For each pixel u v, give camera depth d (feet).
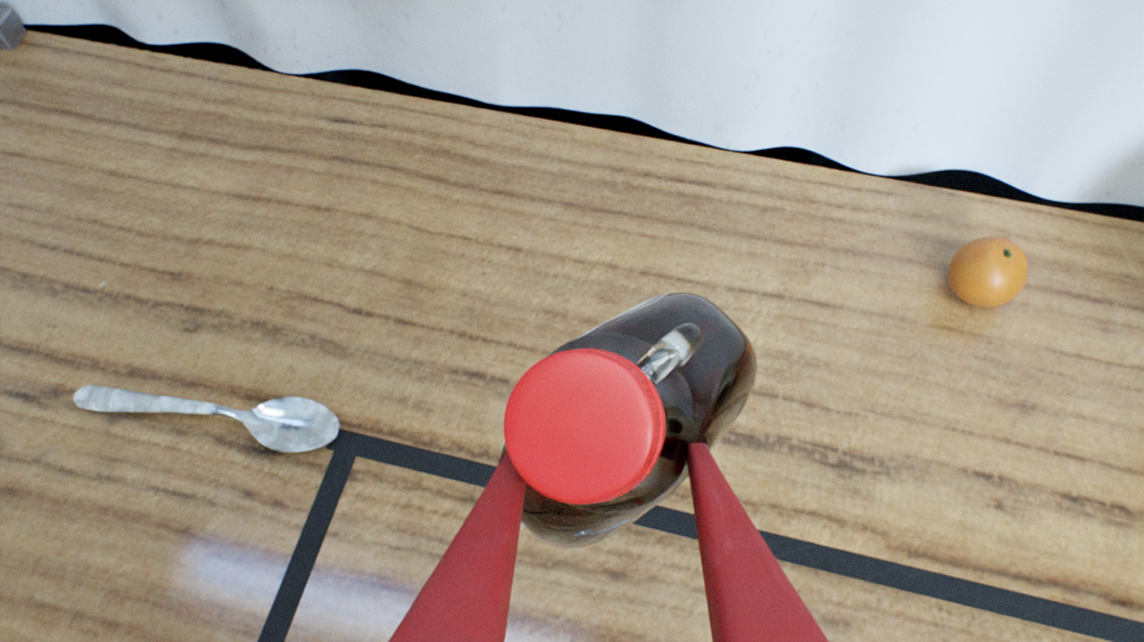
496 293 2.101
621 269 2.126
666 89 2.216
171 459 1.909
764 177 2.256
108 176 2.317
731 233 2.170
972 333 2.011
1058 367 1.962
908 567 1.749
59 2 2.550
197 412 1.909
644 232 2.179
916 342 2.003
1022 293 2.061
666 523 1.807
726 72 2.094
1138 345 1.984
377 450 1.906
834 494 1.829
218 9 2.428
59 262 2.182
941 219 2.174
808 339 2.015
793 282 2.094
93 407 1.968
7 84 2.499
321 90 2.454
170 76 2.498
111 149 2.365
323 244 2.187
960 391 1.939
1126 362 1.964
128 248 2.197
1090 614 1.695
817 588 1.734
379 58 2.428
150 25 2.506
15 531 1.837
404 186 2.273
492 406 1.952
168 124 2.405
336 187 2.278
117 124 2.410
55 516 1.851
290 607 1.742
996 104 2.051
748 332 2.028
